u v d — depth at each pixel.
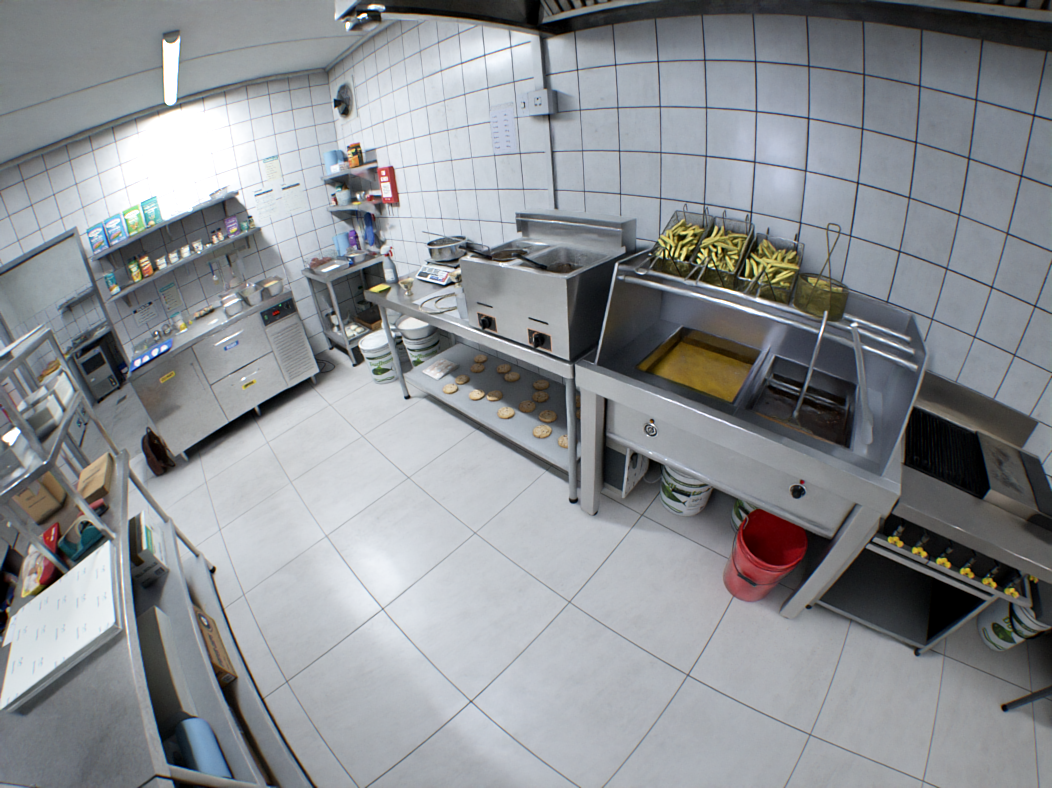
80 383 3.131
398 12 0.879
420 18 0.971
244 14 1.094
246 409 2.698
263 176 2.660
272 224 2.911
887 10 0.548
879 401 1.169
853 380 1.280
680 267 1.366
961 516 0.695
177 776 0.359
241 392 2.627
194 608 1.139
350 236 3.347
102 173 1.520
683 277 1.387
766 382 1.505
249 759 0.632
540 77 1.540
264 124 2.445
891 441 0.890
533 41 1.440
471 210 2.358
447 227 2.595
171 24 0.840
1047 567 0.444
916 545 0.801
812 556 1.422
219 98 2.021
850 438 1.063
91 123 1.226
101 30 0.587
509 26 1.206
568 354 1.469
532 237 1.823
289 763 0.810
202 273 2.554
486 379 2.661
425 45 1.852
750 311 1.157
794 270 1.201
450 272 2.273
